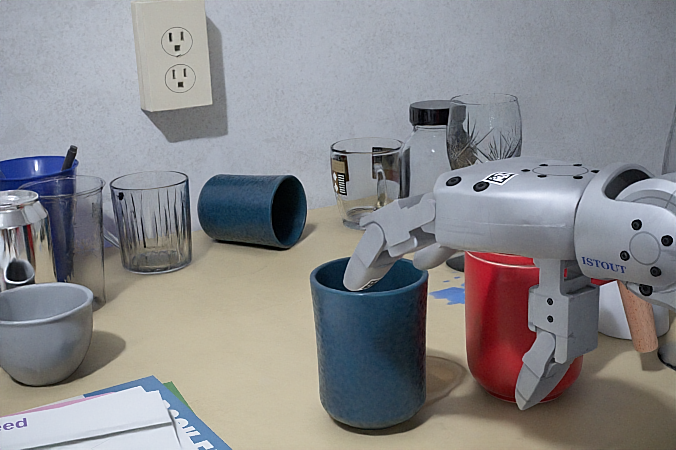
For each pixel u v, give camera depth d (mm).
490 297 666
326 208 1204
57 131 1039
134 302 918
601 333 803
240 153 1147
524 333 662
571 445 633
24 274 792
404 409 647
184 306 903
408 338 634
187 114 1104
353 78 1196
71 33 1022
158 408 662
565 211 456
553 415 673
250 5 1109
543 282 491
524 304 656
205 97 1071
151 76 1037
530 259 645
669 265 417
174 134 1102
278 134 1165
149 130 1087
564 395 701
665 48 1434
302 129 1179
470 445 639
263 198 1021
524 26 1301
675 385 708
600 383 716
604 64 1384
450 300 887
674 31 1434
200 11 1046
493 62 1291
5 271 786
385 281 687
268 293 926
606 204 438
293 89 1160
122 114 1068
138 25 1034
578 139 1394
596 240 440
